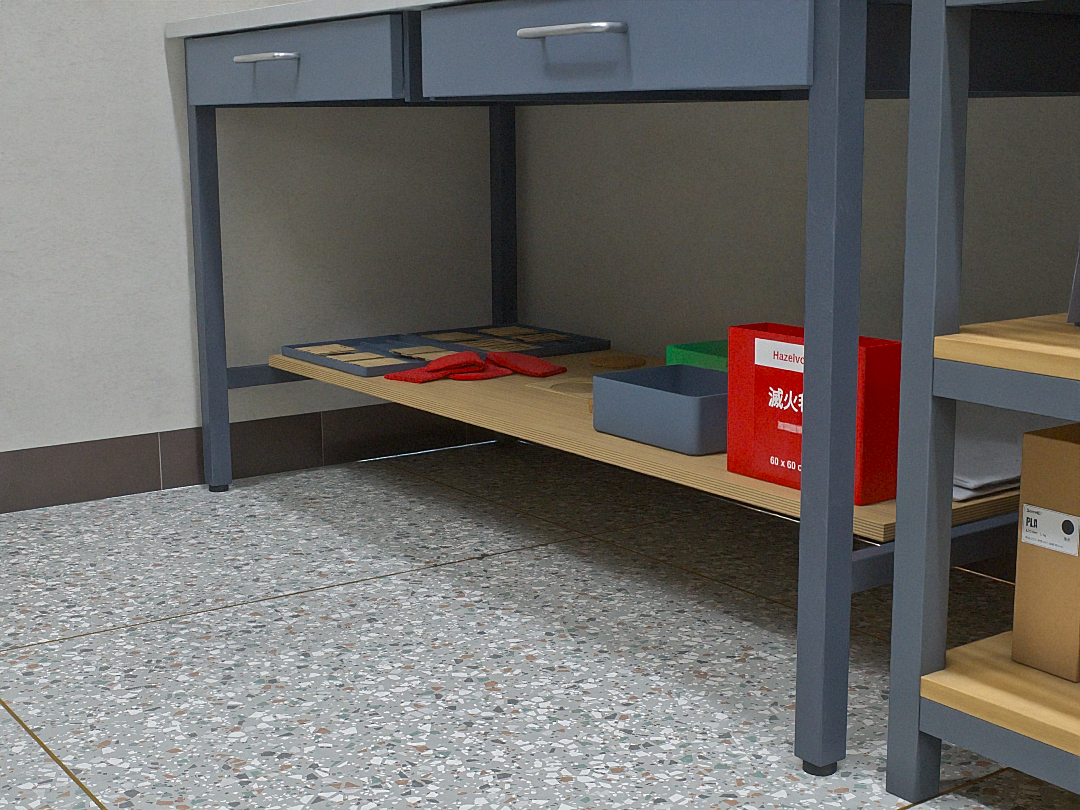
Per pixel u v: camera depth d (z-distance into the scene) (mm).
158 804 1382
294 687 1669
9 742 1522
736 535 2262
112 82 2420
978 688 1318
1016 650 1377
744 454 1668
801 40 1325
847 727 1545
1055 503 1324
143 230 2484
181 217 2518
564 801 1384
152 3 2438
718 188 2398
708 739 1520
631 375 1947
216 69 2327
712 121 2392
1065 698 1292
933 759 1375
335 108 2649
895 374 1538
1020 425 1762
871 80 1353
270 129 2585
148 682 1686
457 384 2267
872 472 1539
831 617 1399
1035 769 1255
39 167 2374
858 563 1418
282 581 2055
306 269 2661
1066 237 1886
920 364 1306
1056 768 1237
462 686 1669
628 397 1849
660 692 1646
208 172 2457
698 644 1795
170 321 2533
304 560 2153
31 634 1847
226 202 2559
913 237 1297
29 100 2350
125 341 2494
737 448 1676
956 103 1268
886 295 2139
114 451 2510
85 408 2471
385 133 2711
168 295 2525
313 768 1459
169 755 1490
